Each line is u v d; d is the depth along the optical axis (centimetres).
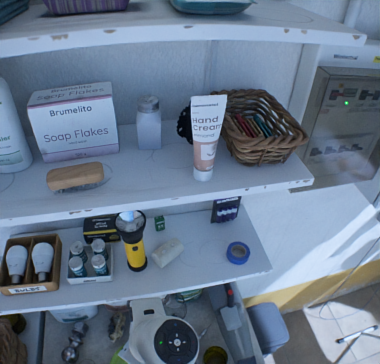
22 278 65.5
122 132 59.1
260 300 152.0
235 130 48.0
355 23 56.6
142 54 52.5
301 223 106.6
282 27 30.9
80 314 90.1
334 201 102.3
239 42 55.0
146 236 78.7
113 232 73.5
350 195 102.6
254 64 59.1
